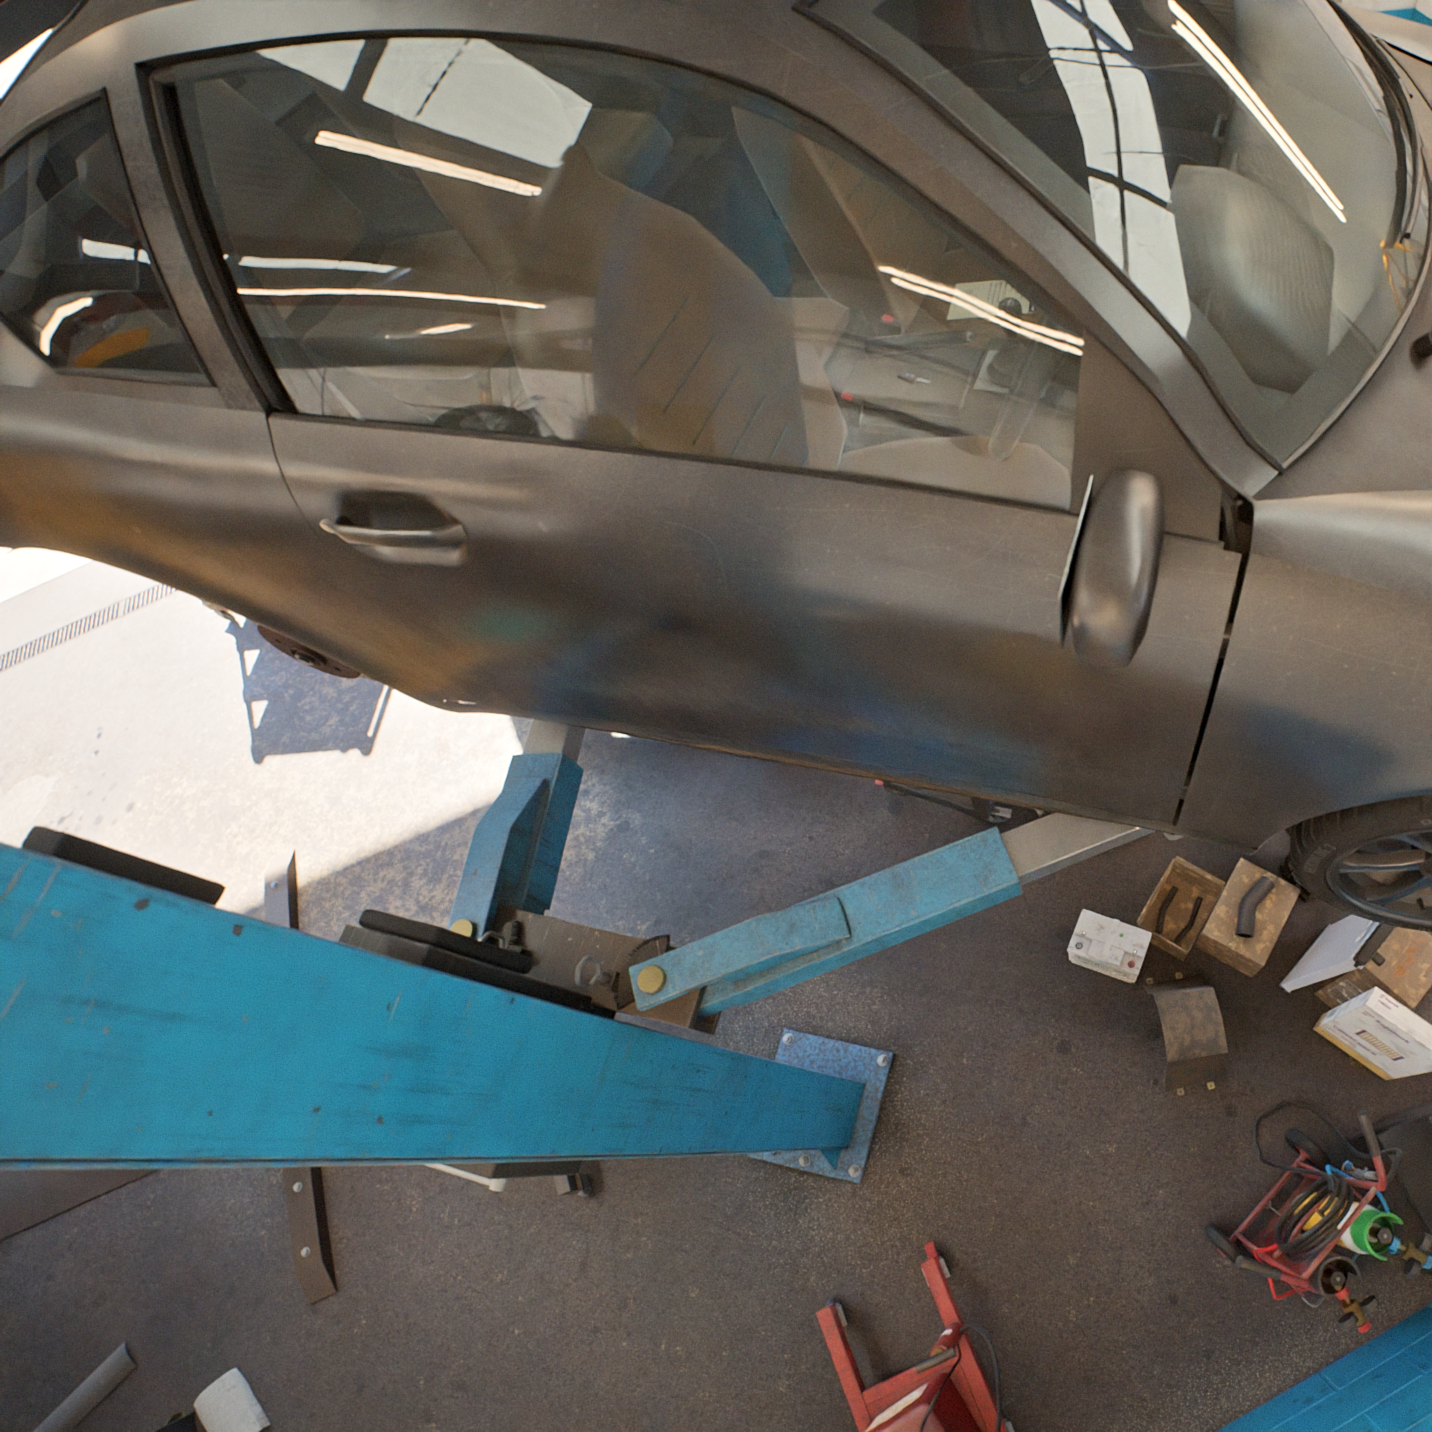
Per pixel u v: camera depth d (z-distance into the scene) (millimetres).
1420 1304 2584
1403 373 906
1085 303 668
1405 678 814
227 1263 2446
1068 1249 2629
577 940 1327
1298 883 3053
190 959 587
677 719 1256
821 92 568
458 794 3190
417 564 905
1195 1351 2516
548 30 546
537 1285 2498
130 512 867
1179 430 732
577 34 547
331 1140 747
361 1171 2600
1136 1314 2556
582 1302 2487
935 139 600
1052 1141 2763
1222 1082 2859
